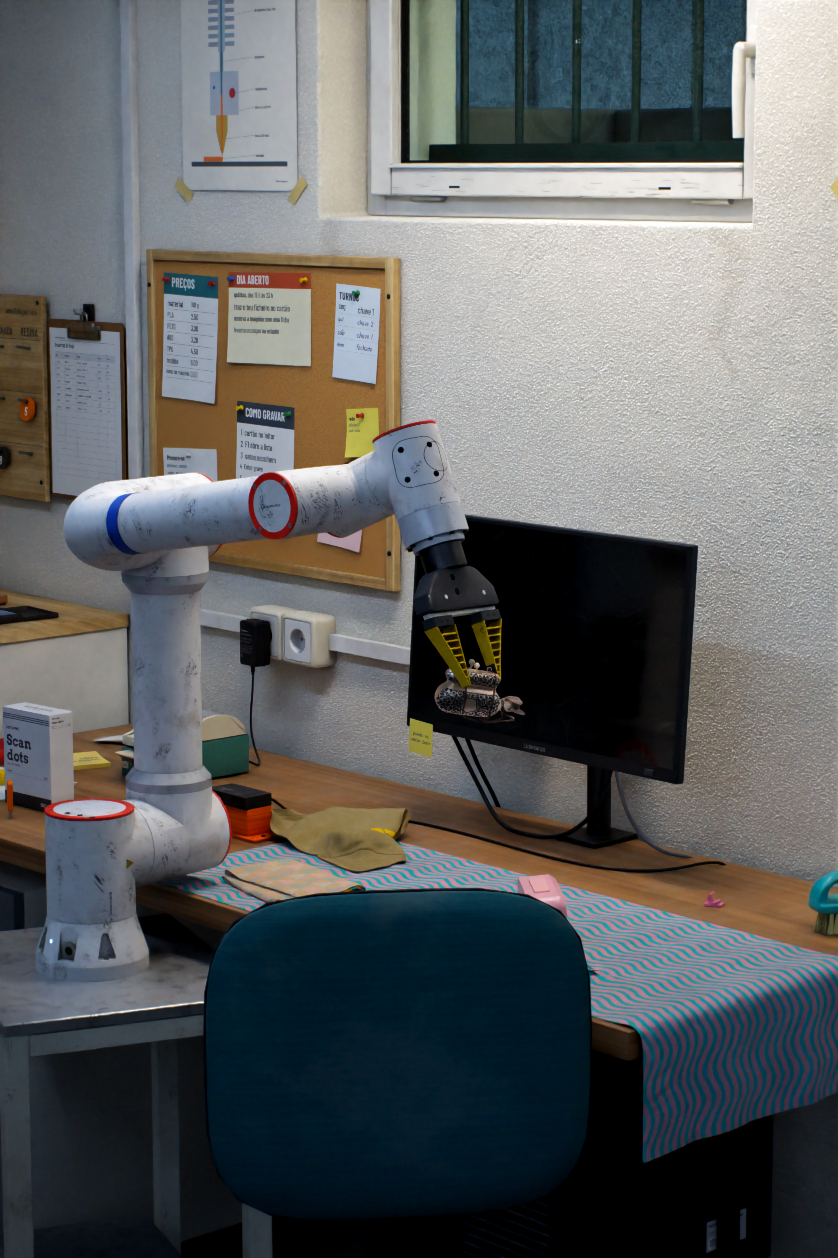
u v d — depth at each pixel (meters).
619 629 3.786
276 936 3.009
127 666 4.940
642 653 3.756
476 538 3.985
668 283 3.897
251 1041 3.014
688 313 3.875
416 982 3.027
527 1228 3.350
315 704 4.574
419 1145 3.044
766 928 3.552
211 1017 3.019
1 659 4.756
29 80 4.974
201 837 3.710
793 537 3.780
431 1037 3.037
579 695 3.847
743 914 3.619
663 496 3.948
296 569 4.542
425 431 3.283
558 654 3.873
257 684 4.682
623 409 3.987
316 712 4.574
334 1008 3.015
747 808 3.896
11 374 5.076
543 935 3.048
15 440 5.090
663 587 3.723
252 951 3.008
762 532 3.820
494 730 3.974
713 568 3.893
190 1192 4.410
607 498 4.030
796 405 3.750
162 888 3.754
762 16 3.719
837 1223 3.858
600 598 3.810
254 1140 3.024
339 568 4.471
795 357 3.742
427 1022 3.035
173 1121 3.943
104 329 4.865
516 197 4.241
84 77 4.852
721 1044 3.223
